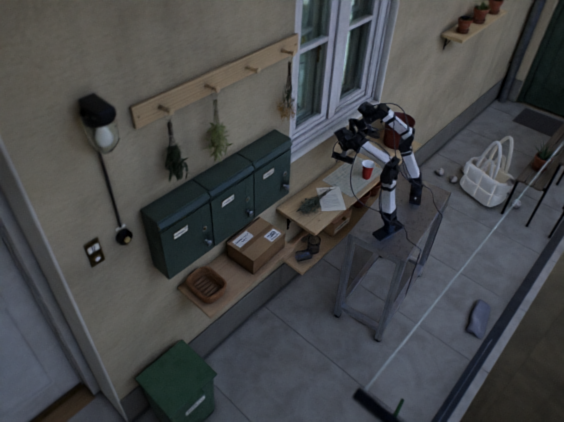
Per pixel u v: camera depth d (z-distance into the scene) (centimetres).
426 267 355.4
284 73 221.3
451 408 172.5
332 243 311.4
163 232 190.9
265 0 189.0
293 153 270.5
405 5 278.6
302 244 310.0
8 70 127.7
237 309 299.3
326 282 342.4
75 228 171.0
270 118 230.0
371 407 99.8
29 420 263.2
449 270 353.8
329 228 312.5
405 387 285.2
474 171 401.2
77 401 272.8
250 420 268.2
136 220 193.1
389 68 302.3
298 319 318.6
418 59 329.9
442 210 301.9
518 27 479.5
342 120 297.6
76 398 274.1
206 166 210.5
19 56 128.1
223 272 245.5
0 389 236.2
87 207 170.6
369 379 288.3
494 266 357.9
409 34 300.7
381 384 286.2
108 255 190.4
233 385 283.1
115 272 198.4
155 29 156.6
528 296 338.0
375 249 260.6
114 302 207.1
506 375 764.8
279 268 317.9
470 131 493.8
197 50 174.6
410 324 318.1
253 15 187.9
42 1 125.9
